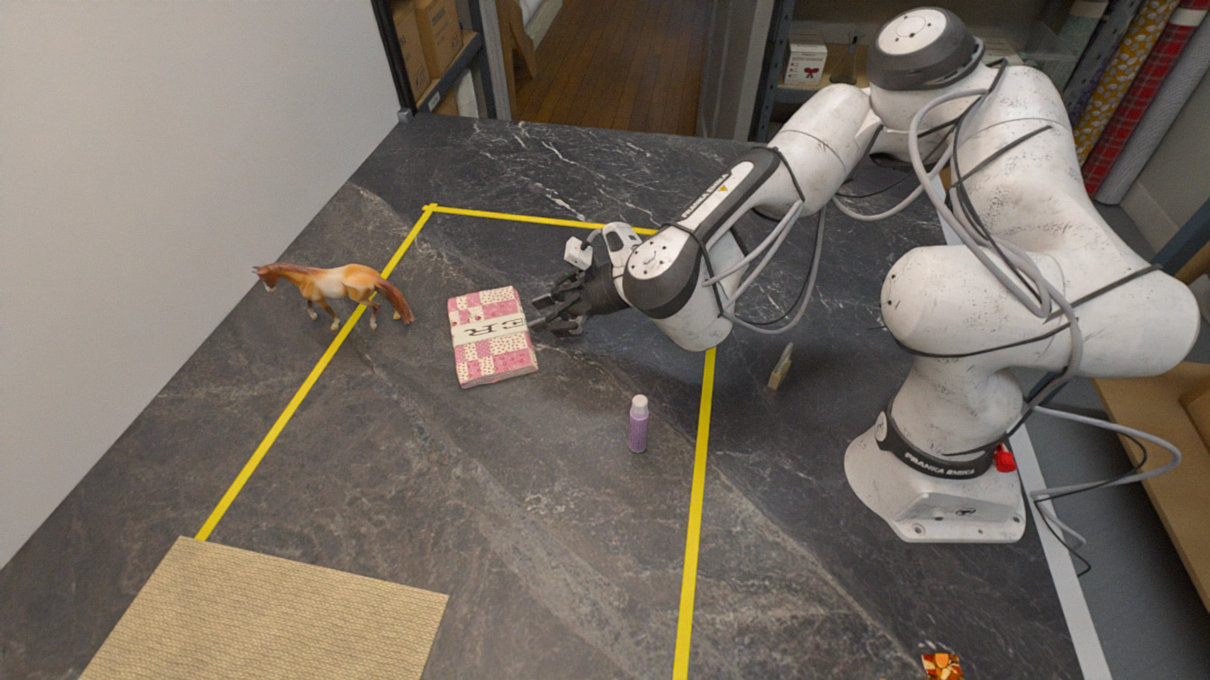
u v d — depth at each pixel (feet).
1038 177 1.793
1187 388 4.836
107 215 2.609
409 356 3.129
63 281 2.465
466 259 3.669
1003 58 2.065
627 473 2.631
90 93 2.466
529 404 2.900
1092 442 5.305
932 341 1.758
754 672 2.084
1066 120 1.925
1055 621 2.180
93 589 2.325
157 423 2.863
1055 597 2.237
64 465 2.577
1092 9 6.350
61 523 2.517
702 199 2.272
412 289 3.489
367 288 3.006
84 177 2.490
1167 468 2.079
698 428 2.785
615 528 2.456
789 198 2.335
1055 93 1.978
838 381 2.962
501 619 2.220
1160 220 7.042
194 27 2.903
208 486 2.625
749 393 2.921
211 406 2.928
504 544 2.418
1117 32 5.612
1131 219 7.498
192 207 3.038
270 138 3.506
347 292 3.023
